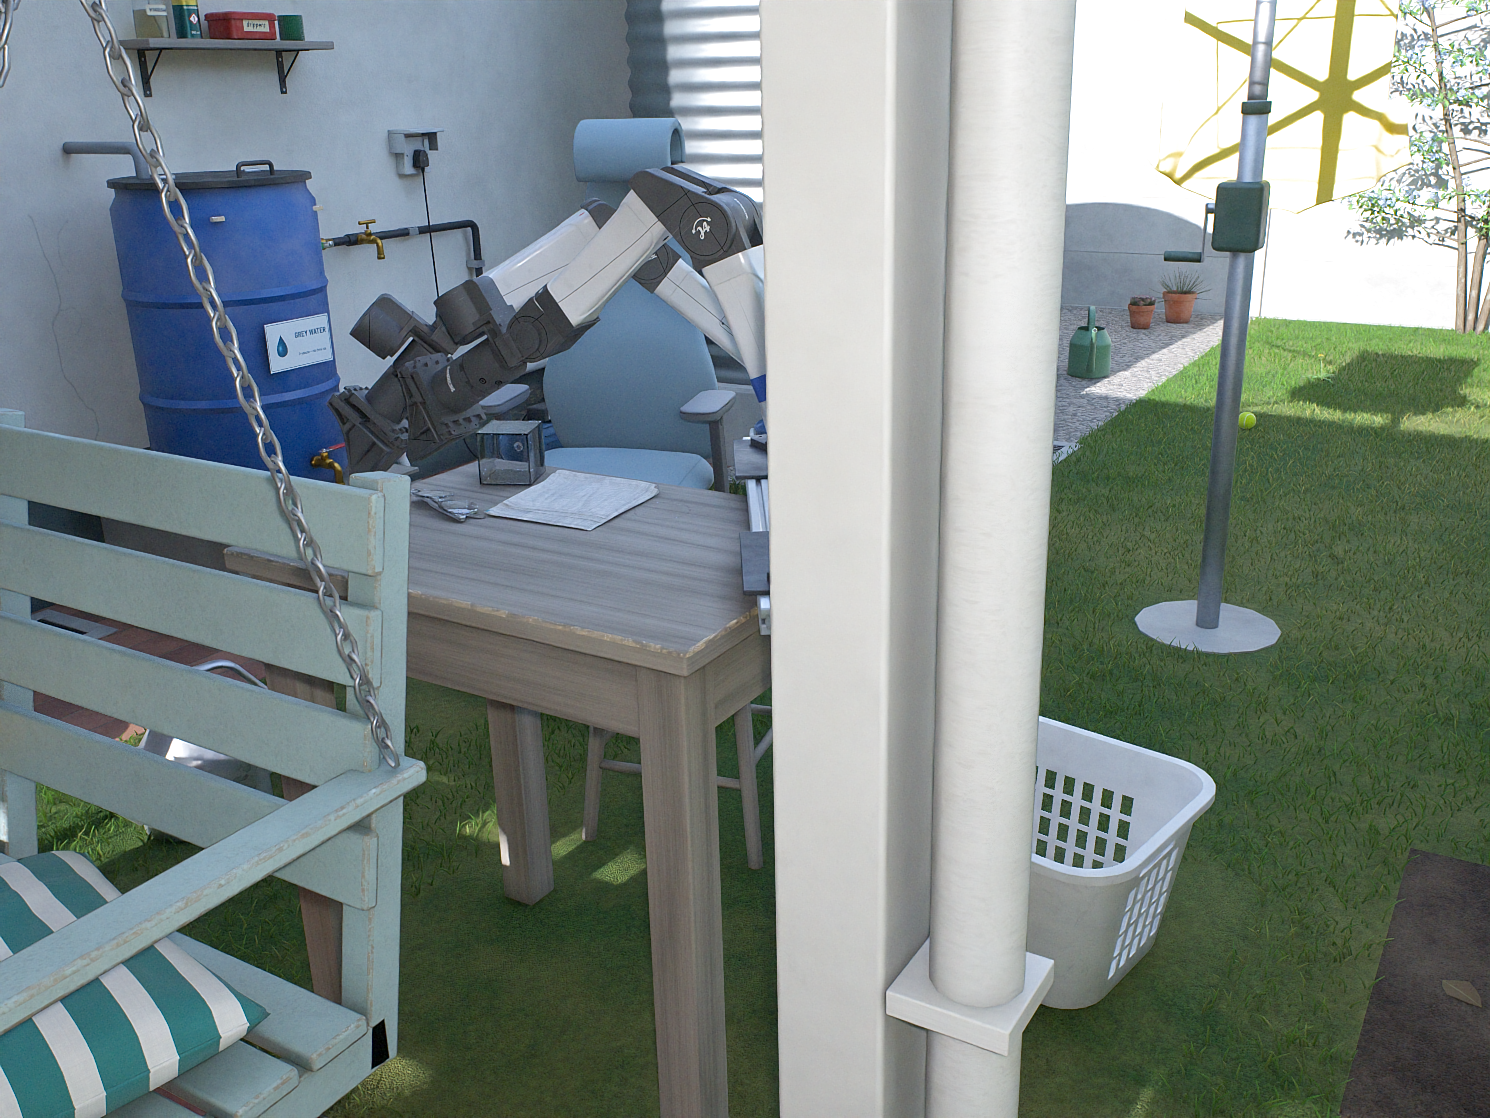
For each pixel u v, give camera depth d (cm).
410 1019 197.5
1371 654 312.8
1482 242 672.6
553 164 509.5
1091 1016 194.6
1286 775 259.9
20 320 344.1
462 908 224.0
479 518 179.2
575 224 171.9
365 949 127.5
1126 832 241.7
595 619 144.2
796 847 103.6
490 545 168.5
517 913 222.2
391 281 449.2
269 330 332.9
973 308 84.7
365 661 120.2
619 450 304.5
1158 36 733.4
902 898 103.9
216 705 131.7
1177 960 206.5
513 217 495.1
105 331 364.5
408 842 240.4
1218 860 232.4
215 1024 116.7
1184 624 330.9
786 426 92.9
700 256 140.0
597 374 308.0
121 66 356.9
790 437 93.0
